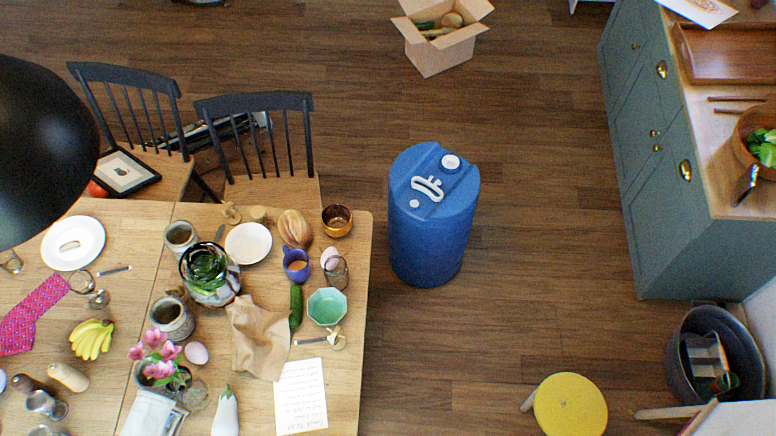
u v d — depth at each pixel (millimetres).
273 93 2207
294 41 3569
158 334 1453
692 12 2428
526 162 3138
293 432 1747
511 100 3346
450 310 2732
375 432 2469
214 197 2895
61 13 3683
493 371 2594
